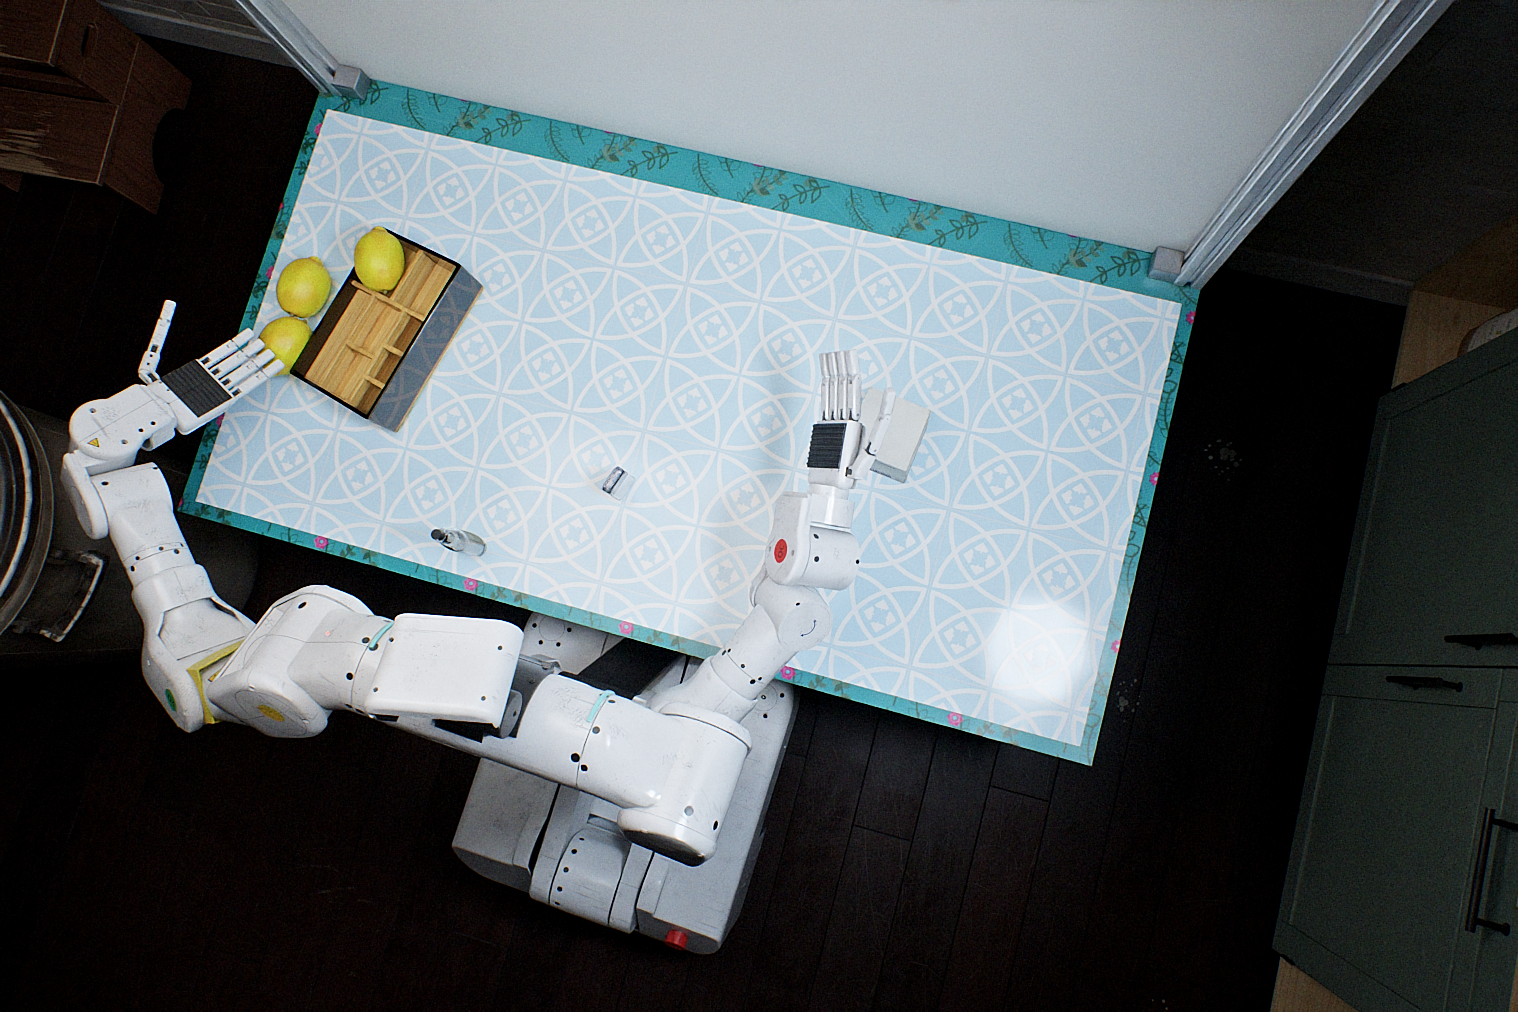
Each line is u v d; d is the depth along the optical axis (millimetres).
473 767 2291
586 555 1582
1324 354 2273
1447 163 1747
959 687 1512
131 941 2296
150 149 2481
